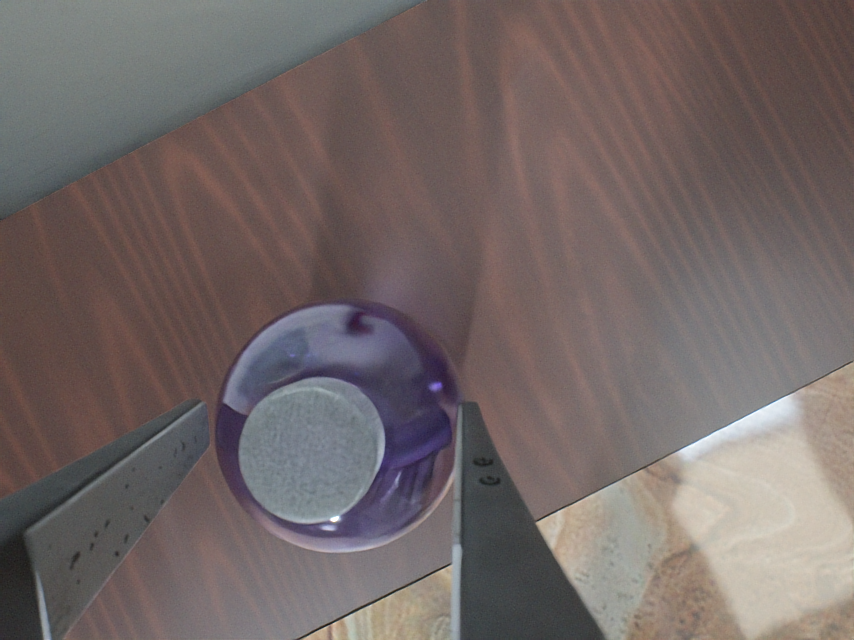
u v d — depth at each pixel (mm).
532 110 253
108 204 257
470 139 253
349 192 254
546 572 76
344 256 254
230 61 771
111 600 252
